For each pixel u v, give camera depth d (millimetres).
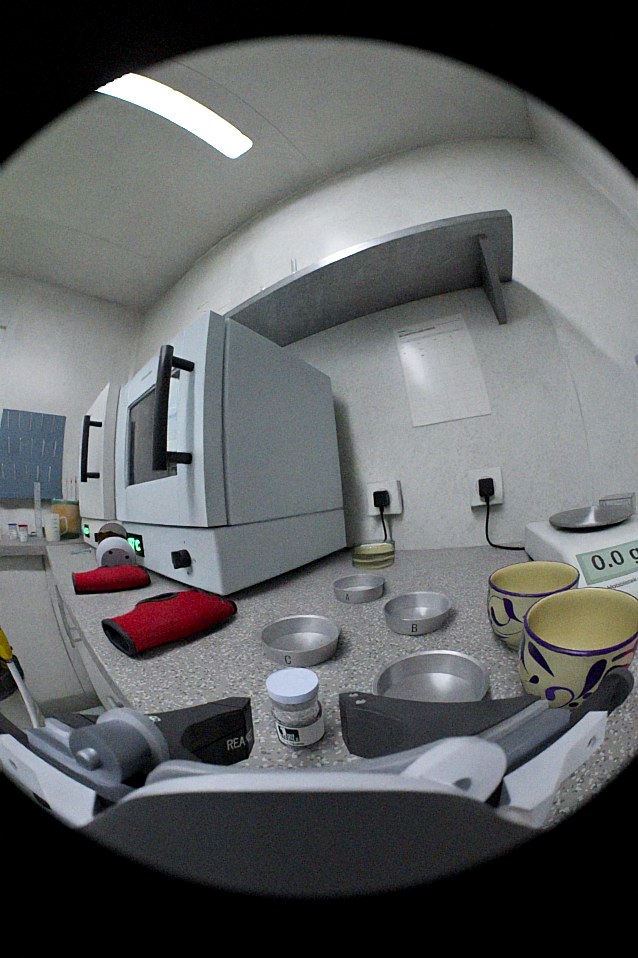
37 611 617
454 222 361
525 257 463
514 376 529
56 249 774
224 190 886
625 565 123
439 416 635
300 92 293
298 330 820
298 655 192
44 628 617
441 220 376
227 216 1089
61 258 870
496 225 330
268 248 1025
